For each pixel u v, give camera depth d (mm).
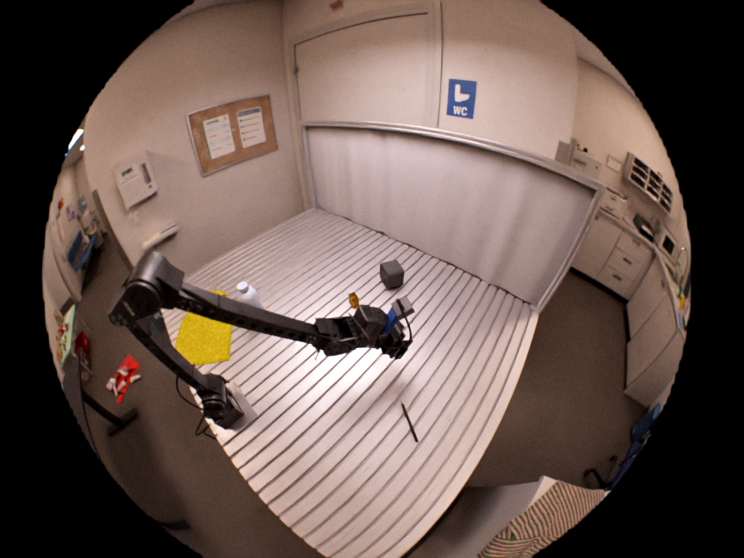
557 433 1036
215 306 329
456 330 842
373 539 347
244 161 1598
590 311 1773
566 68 450
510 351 754
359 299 974
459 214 962
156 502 551
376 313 545
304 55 1212
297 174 2056
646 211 1318
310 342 484
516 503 435
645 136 814
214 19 672
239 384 684
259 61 1203
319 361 762
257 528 708
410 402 650
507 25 477
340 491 457
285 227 1437
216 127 1273
